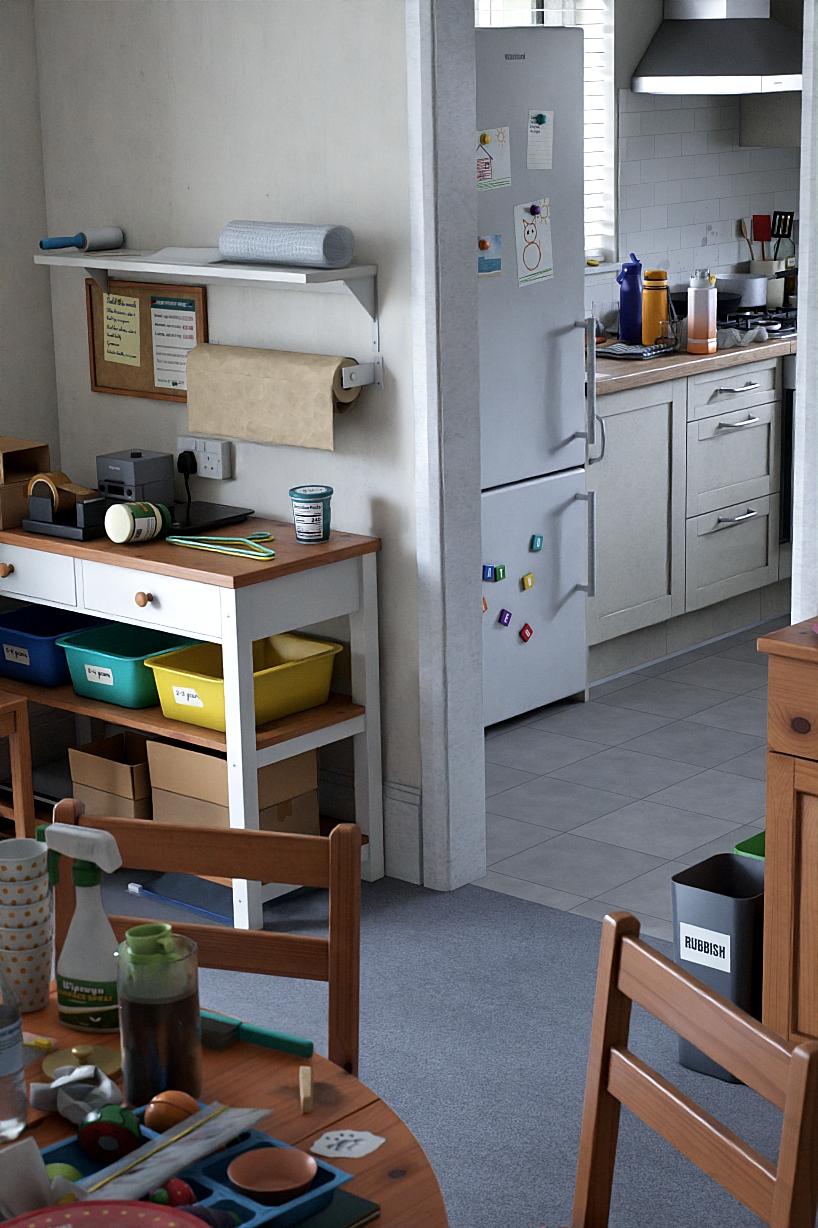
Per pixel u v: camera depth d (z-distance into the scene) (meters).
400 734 5.027
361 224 4.804
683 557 6.711
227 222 5.066
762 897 3.989
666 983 2.520
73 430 5.558
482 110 5.679
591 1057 2.664
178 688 4.860
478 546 4.913
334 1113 2.331
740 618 7.121
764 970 3.962
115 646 5.216
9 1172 2.004
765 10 7.218
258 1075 2.420
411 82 4.616
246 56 4.927
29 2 5.335
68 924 3.070
